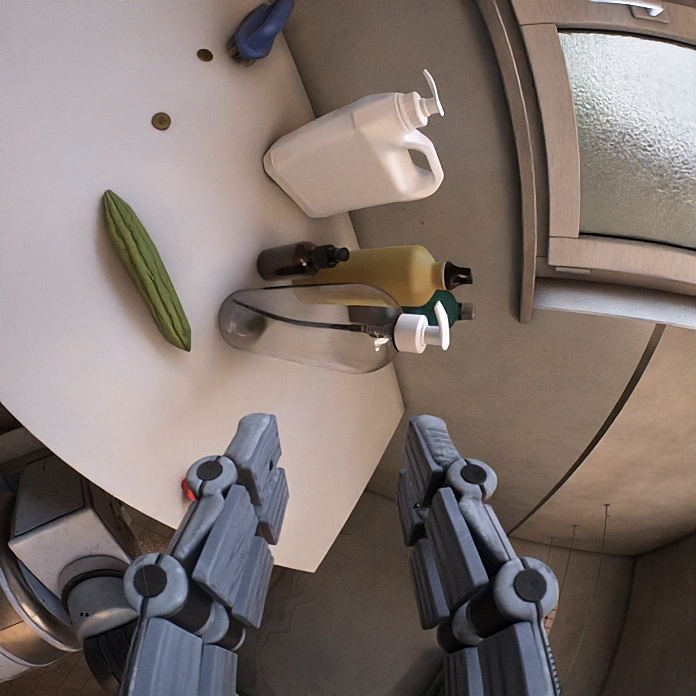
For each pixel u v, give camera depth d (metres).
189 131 0.211
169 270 0.239
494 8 0.119
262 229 0.334
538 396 0.543
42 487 0.283
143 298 0.201
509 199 0.326
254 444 0.074
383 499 1.944
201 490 0.054
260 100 0.273
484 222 0.375
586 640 0.532
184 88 0.182
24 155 0.076
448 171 0.347
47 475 0.322
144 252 0.185
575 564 0.981
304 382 0.447
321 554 0.552
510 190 0.315
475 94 0.239
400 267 0.289
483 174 0.321
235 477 0.062
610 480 0.555
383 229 0.484
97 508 0.329
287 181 0.323
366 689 0.766
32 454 0.381
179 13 0.116
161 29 0.115
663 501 0.438
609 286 0.381
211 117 0.226
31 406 0.124
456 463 0.067
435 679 0.663
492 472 0.062
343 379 0.545
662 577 0.417
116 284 0.192
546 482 0.749
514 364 0.528
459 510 0.052
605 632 0.497
